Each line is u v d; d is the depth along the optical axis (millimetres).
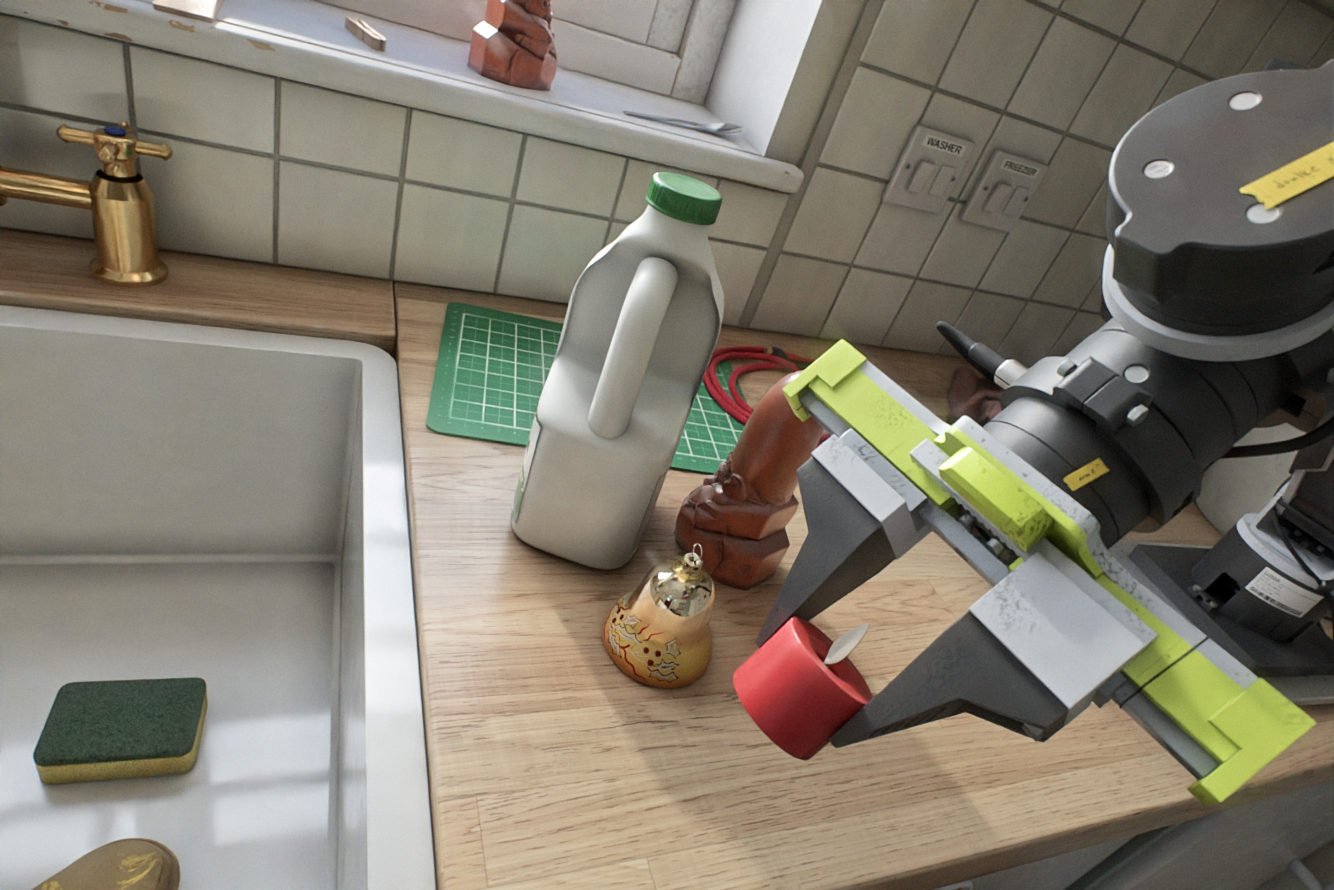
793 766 416
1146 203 190
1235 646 613
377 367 625
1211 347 205
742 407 726
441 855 325
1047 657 209
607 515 463
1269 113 187
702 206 396
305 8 691
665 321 448
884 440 272
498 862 328
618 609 447
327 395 641
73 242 620
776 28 766
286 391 627
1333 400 219
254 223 659
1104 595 212
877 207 849
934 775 440
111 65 559
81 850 490
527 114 650
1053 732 225
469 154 678
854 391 287
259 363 604
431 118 650
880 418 277
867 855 385
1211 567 663
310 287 677
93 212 565
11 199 593
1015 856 430
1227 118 192
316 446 668
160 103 583
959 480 232
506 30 665
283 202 655
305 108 616
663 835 361
